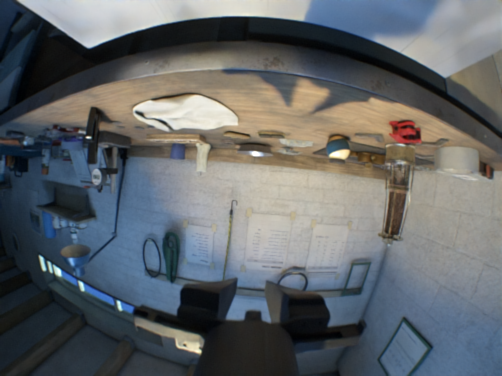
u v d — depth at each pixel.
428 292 0.435
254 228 0.887
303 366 0.933
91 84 0.184
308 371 0.934
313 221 0.859
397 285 0.654
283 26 0.188
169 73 0.177
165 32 0.856
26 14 0.276
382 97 0.158
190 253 0.926
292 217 0.867
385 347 0.536
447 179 0.442
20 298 0.877
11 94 0.258
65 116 0.281
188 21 0.838
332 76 0.158
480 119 0.158
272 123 0.365
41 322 0.806
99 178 0.517
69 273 1.063
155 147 0.886
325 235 0.858
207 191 0.897
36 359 0.441
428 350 0.292
